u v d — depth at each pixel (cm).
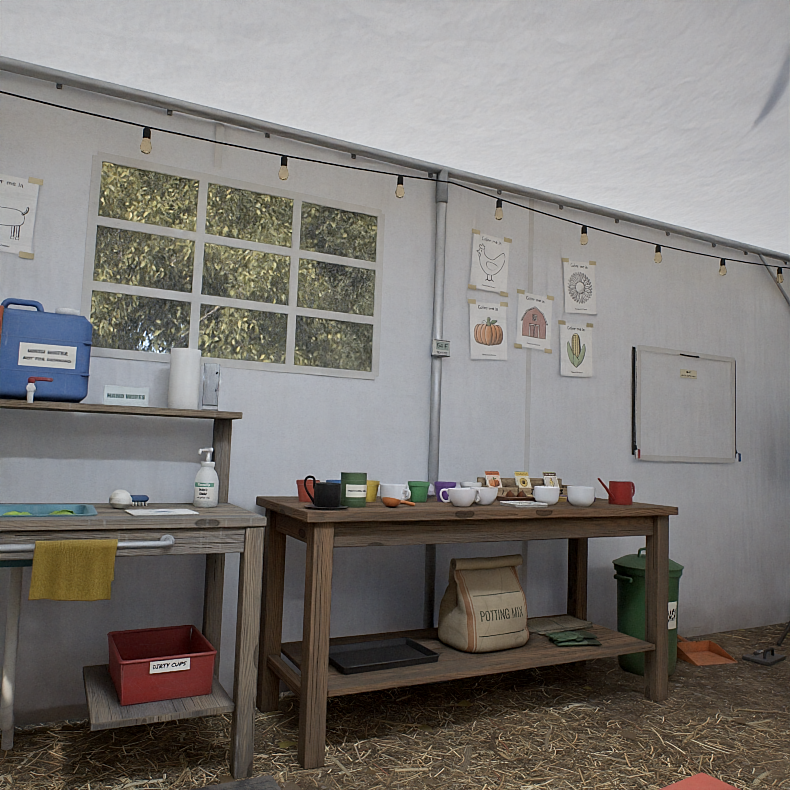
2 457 237.2
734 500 410.0
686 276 401.8
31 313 224.4
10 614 202.1
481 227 336.4
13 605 202.4
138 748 225.3
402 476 309.1
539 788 208.2
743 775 220.4
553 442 349.0
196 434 268.2
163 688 209.9
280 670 246.2
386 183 313.4
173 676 211.2
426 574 307.3
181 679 212.4
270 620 262.9
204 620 257.0
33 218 245.3
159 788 199.8
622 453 370.5
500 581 281.0
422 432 314.8
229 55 247.3
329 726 249.4
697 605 389.9
